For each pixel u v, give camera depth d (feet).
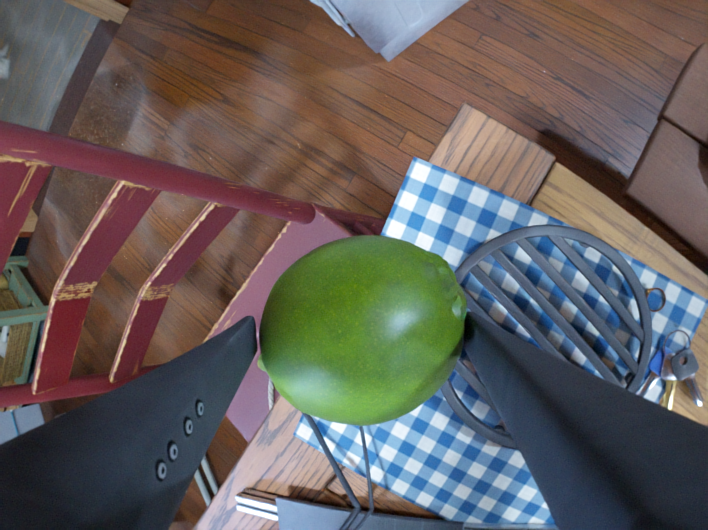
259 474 1.400
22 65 5.999
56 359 1.693
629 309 0.987
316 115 3.987
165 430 0.240
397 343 0.381
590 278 0.973
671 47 2.809
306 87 4.016
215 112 4.396
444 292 0.413
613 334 0.955
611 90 3.043
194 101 4.498
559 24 3.156
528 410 0.276
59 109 5.488
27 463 0.171
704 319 0.906
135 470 0.196
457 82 3.520
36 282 5.760
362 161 3.846
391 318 0.383
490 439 1.066
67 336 1.696
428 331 0.393
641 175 1.795
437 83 3.580
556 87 3.219
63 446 0.191
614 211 0.997
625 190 1.844
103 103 5.079
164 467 0.223
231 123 4.324
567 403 0.241
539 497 1.073
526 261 1.085
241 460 1.424
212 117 4.410
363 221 3.155
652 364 0.954
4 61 6.247
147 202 1.538
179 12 4.595
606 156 3.105
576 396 0.246
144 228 4.795
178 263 1.963
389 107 3.740
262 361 0.461
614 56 3.003
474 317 0.449
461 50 3.489
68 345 1.728
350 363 0.381
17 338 4.944
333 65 3.912
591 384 0.260
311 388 0.401
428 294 0.401
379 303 0.386
